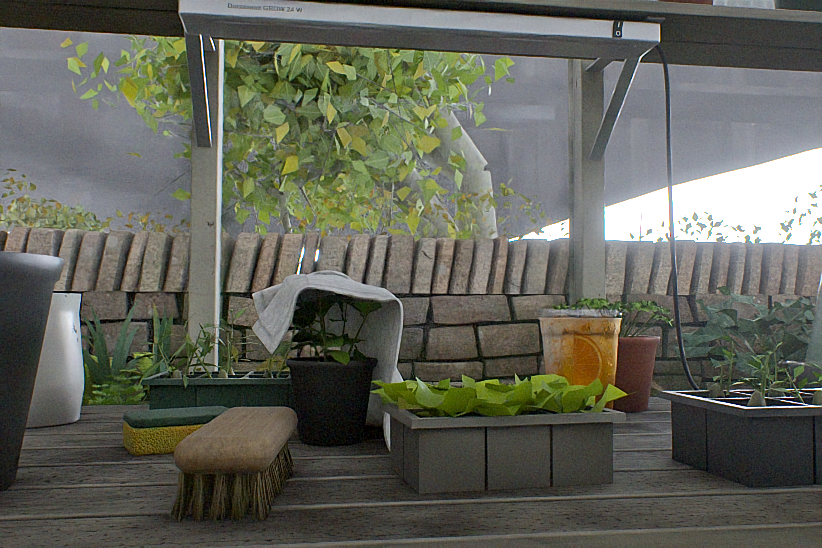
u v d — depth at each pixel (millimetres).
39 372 824
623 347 957
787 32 1040
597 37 975
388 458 662
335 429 716
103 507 496
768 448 562
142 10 972
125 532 440
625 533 446
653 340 966
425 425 529
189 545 416
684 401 631
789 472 564
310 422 719
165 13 979
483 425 538
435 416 561
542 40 974
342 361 700
